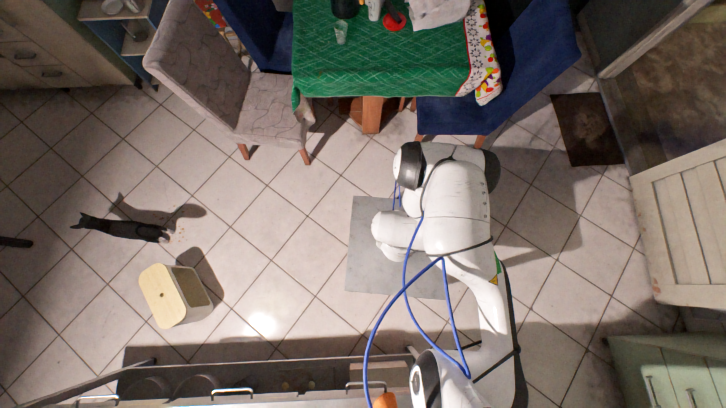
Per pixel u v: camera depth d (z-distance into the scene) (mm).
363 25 1463
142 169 2088
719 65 2317
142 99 2263
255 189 2036
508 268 1864
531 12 1392
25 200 2025
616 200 1993
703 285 1536
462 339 1744
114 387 1683
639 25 1947
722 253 1470
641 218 1905
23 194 2038
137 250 1916
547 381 1675
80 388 1250
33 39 1753
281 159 2103
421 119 1680
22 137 2172
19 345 1752
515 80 1457
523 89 1393
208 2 1888
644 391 1441
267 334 1760
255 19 1652
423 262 1181
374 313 1790
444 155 548
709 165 1552
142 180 2062
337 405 911
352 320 1780
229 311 1800
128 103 2253
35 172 2087
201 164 2096
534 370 1692
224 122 1565
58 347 1747
